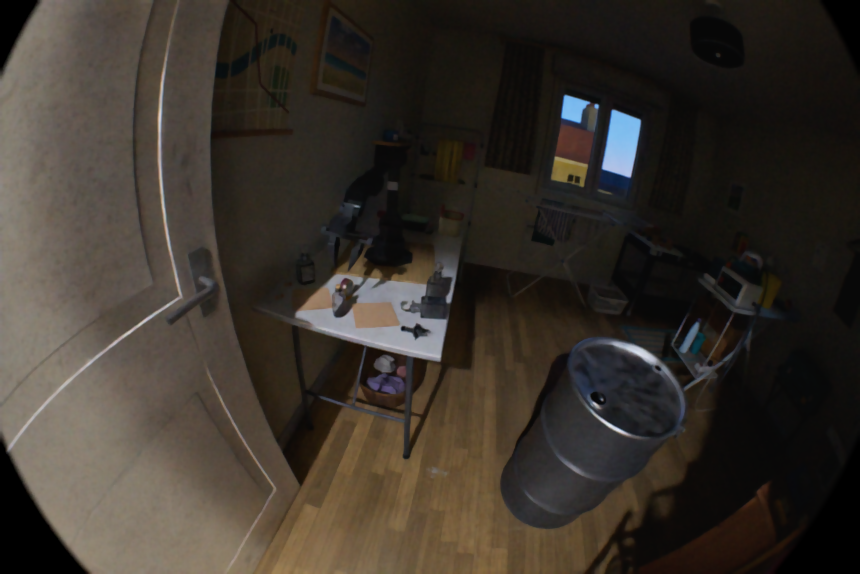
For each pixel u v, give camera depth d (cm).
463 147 222.1
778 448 54.5
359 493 90.5
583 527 74.7
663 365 76.5
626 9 113.9
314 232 116.5
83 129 13.6
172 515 24.5
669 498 74.9
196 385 41.3
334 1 78.7
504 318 231.0
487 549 70.7
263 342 88.5
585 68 220.3
